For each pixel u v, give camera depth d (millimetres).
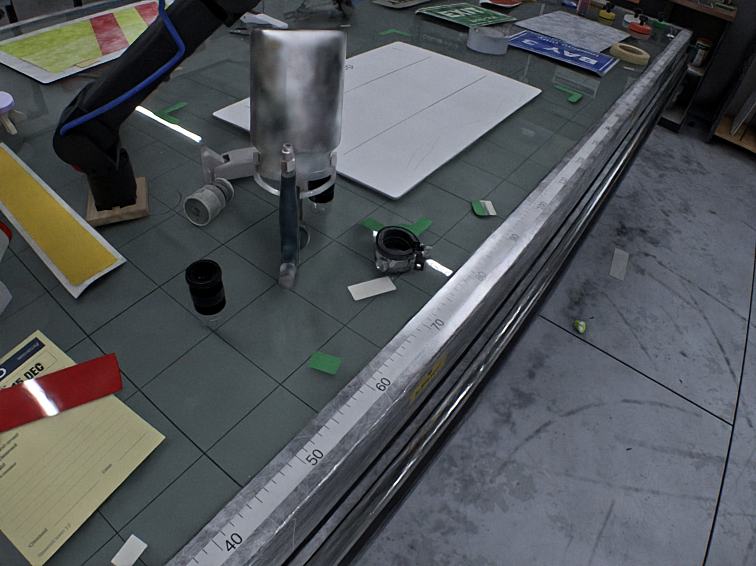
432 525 1218
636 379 1617
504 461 1368
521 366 1620
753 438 1468
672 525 1244
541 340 1709
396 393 464
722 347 1762
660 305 1900
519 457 1380
